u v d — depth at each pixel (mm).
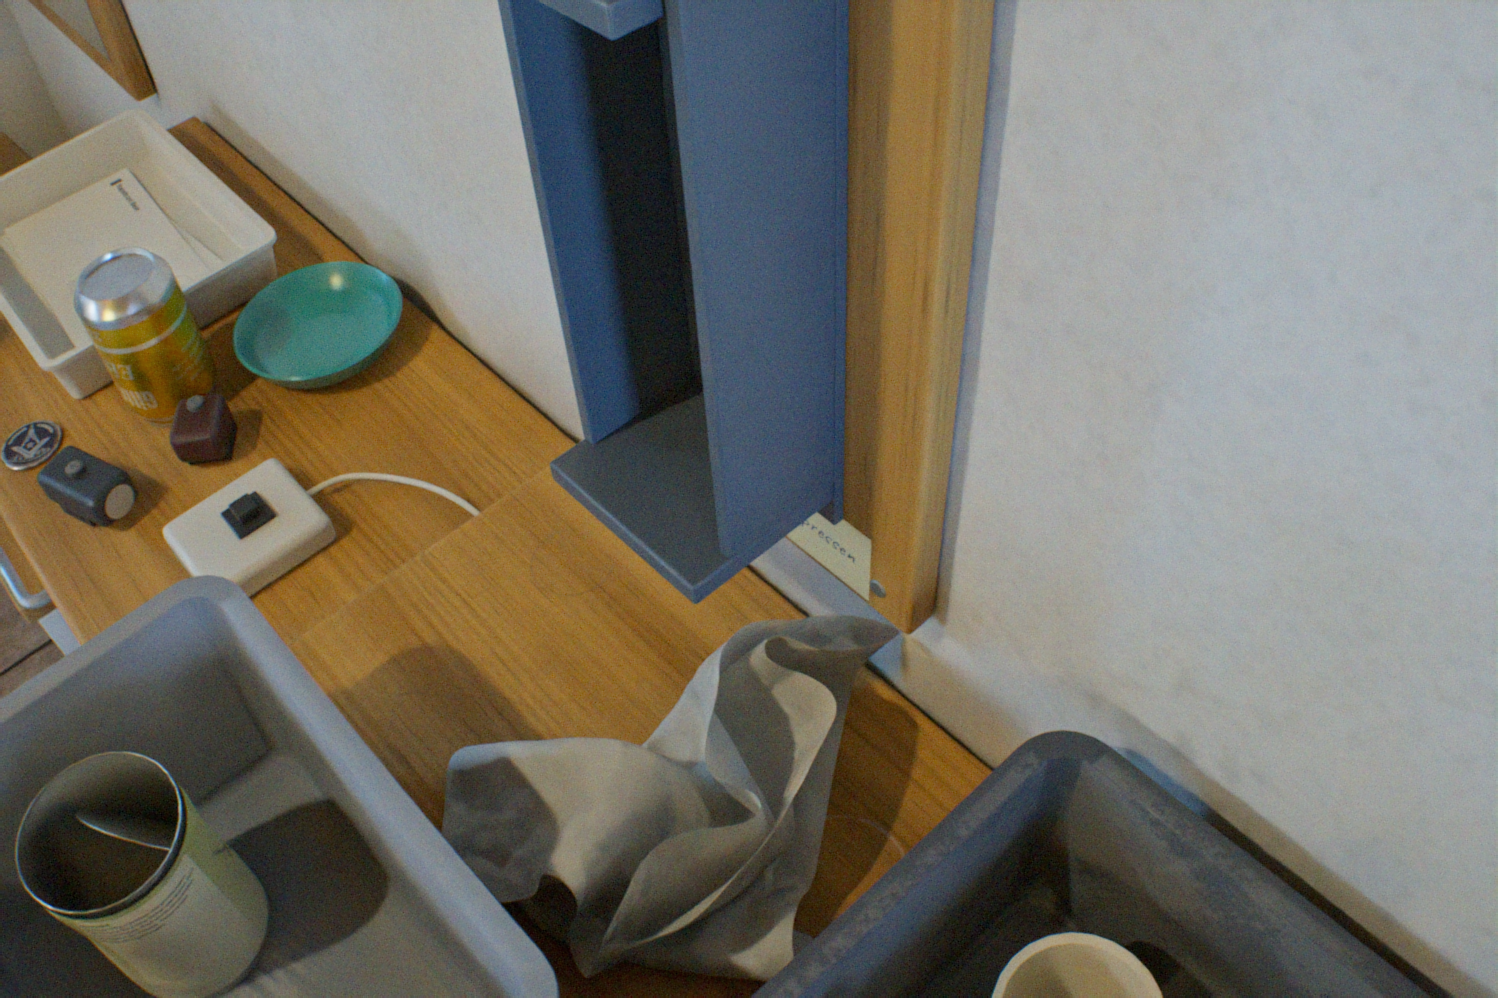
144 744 578
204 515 755
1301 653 416
